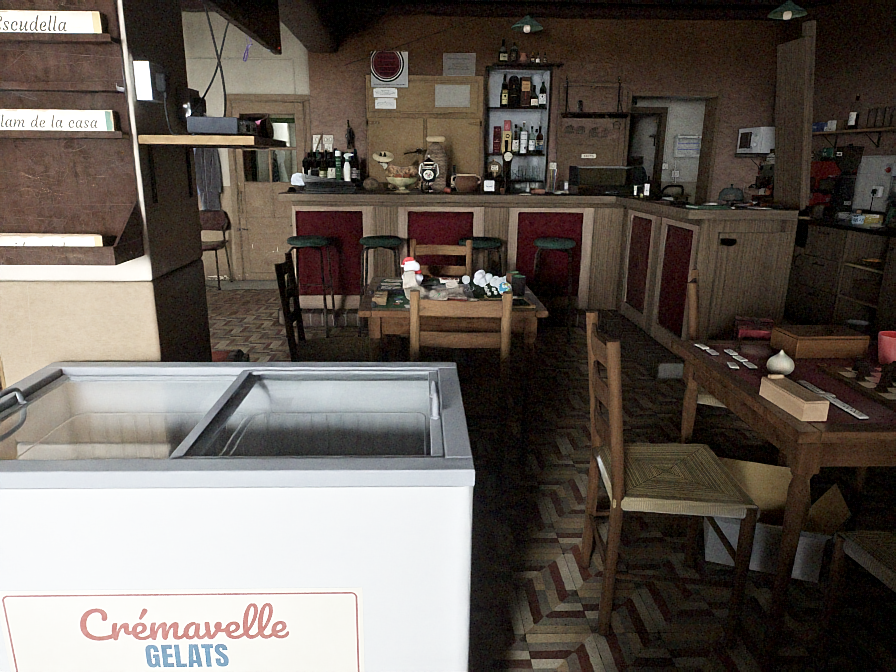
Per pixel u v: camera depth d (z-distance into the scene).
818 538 2.085
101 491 1.043
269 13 1.886
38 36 1.377
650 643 1.868
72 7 1.400
